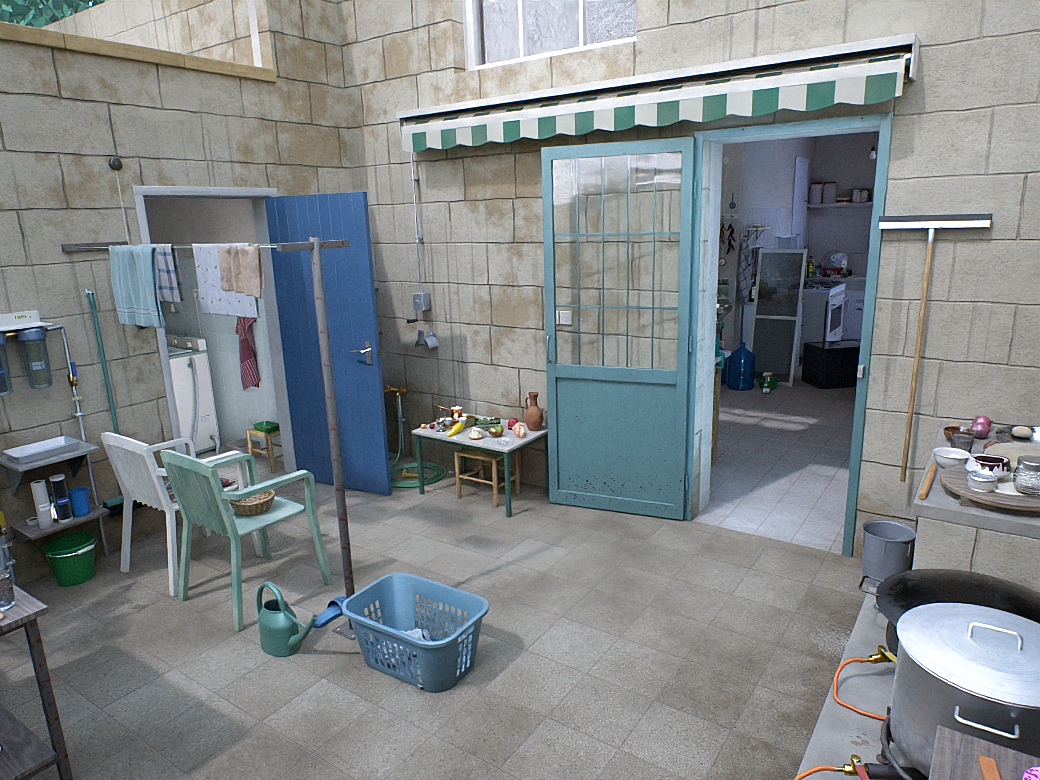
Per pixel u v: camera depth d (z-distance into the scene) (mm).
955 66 3030
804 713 2600
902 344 3386
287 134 4751
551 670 2892
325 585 3628
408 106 4793
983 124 3019
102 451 3993
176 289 3646
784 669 2851
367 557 3916
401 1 4632
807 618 3200
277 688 2835
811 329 8177
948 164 3122
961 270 3182
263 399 5495
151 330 4144
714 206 3953
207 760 2464
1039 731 1364
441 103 4630
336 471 3024
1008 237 3056
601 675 2851
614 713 2632
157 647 3138
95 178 3798
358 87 5014
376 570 3766
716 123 3654
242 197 4578
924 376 3362
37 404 3693
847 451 5361
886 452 3535
